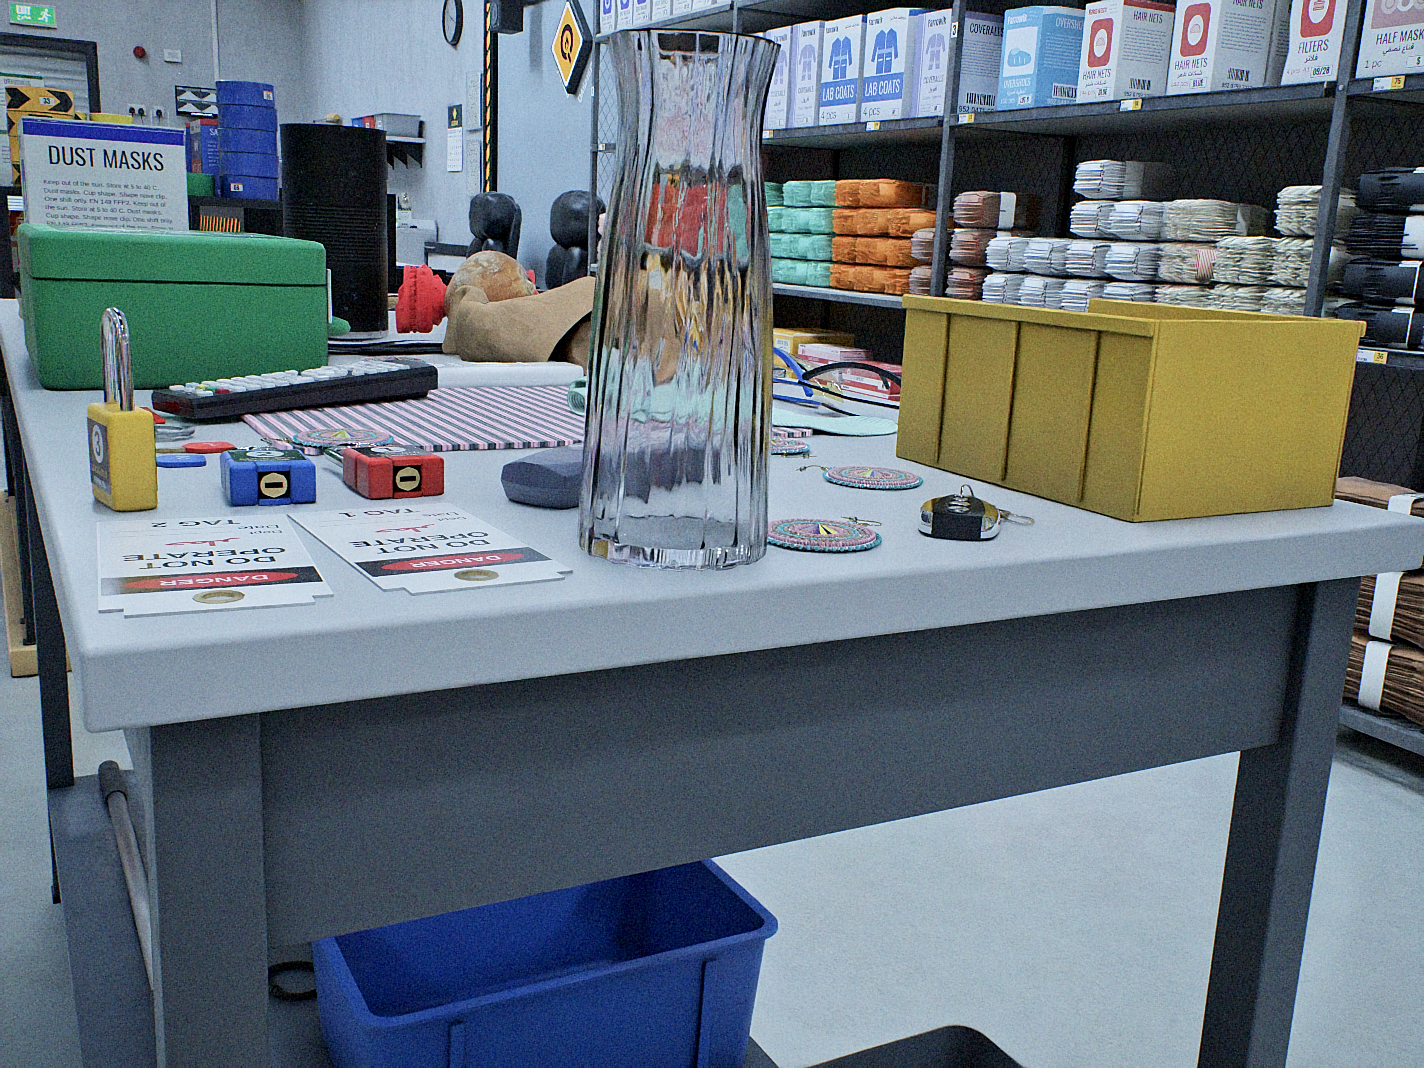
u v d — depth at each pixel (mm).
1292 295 2714
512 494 643
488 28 7826
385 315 1346
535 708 517
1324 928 2021
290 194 1289
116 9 11593
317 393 888
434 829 508
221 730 451
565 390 1057
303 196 1281
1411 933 2020
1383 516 712
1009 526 644
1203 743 711
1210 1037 799
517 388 1056
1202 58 2846
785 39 4265
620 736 538
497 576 505
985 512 615
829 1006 1752
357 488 649
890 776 611
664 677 542
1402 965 1927
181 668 421
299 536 559
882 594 548
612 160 6509
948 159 3585
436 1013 1102
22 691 2742
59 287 933
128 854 1643
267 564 507
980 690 626
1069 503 701
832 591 535
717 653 516
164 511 593
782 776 582
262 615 448
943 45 3588
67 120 1268
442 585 490
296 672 439
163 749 444
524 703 514
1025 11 3308
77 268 935
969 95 3635
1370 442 3061
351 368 938
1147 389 649
